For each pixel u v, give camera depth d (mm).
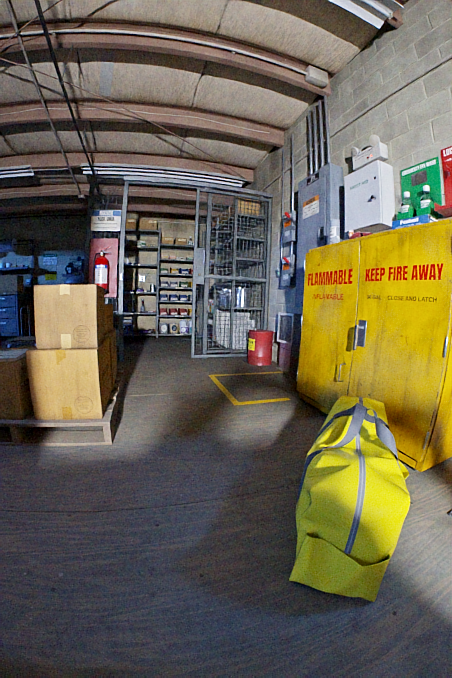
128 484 959
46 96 1779
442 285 869
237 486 999
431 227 880
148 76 1782
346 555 493
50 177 3343
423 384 972
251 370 2877
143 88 1937
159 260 4794
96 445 1218
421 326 979
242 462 1173
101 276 2636
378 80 1344
